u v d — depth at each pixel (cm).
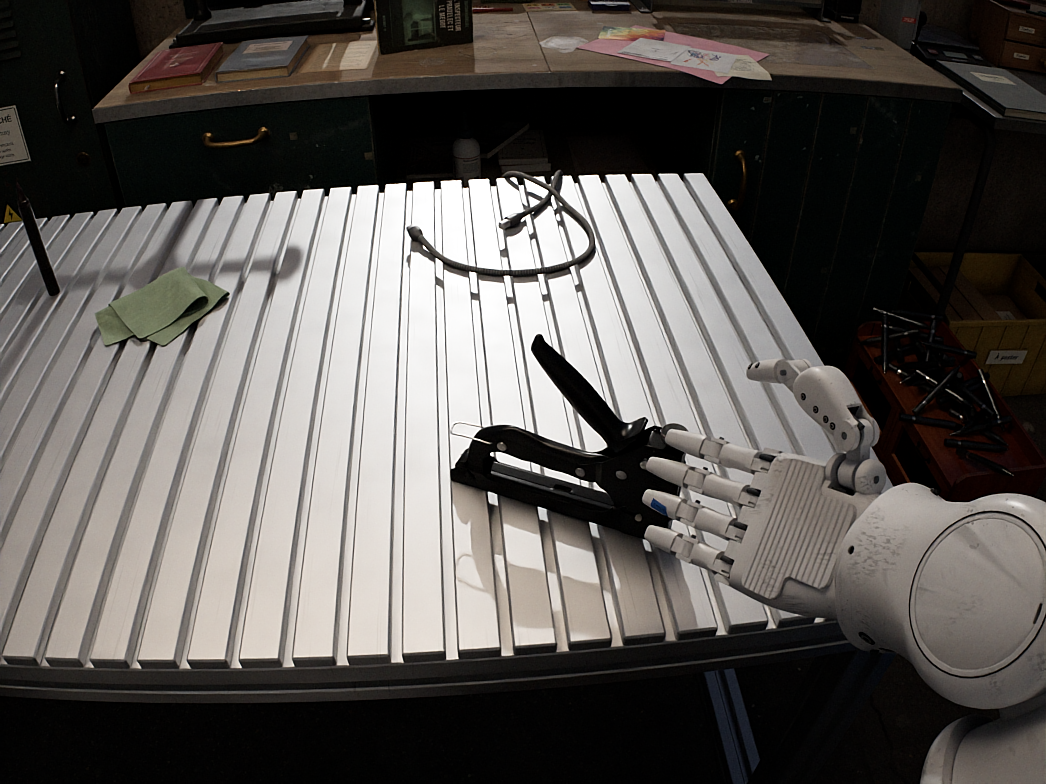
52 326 83.6
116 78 158.7
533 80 124.3
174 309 83.8
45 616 54.3
